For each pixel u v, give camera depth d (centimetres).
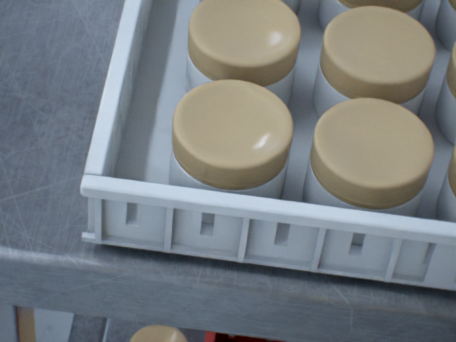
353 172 57.7
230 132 58.8
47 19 70.3
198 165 57.9
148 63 67.7
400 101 63.0
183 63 67.9
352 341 61.5
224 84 60.7
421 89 63.5
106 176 58.6
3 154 63.5
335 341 61.6
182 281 59.4
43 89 66.7
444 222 56.7
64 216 61.2
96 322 120.4
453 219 60.1
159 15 70.3
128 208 61.0
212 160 57.5
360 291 59.7
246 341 118.3
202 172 58.1
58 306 61.9
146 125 64.7
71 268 59.4
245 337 117.8
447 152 65.1
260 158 57.8
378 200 58.0
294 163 63.8
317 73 65.2
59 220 61.0
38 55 68.4
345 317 60.0
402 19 64.9
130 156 63.2
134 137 64.1
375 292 59.7
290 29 63.7
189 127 58.8
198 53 62.8
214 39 62.8
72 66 68.0
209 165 57.5
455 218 59.9
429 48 63.6
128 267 59.5
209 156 57.6
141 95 66.1
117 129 60.8
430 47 63.7
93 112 65.9
